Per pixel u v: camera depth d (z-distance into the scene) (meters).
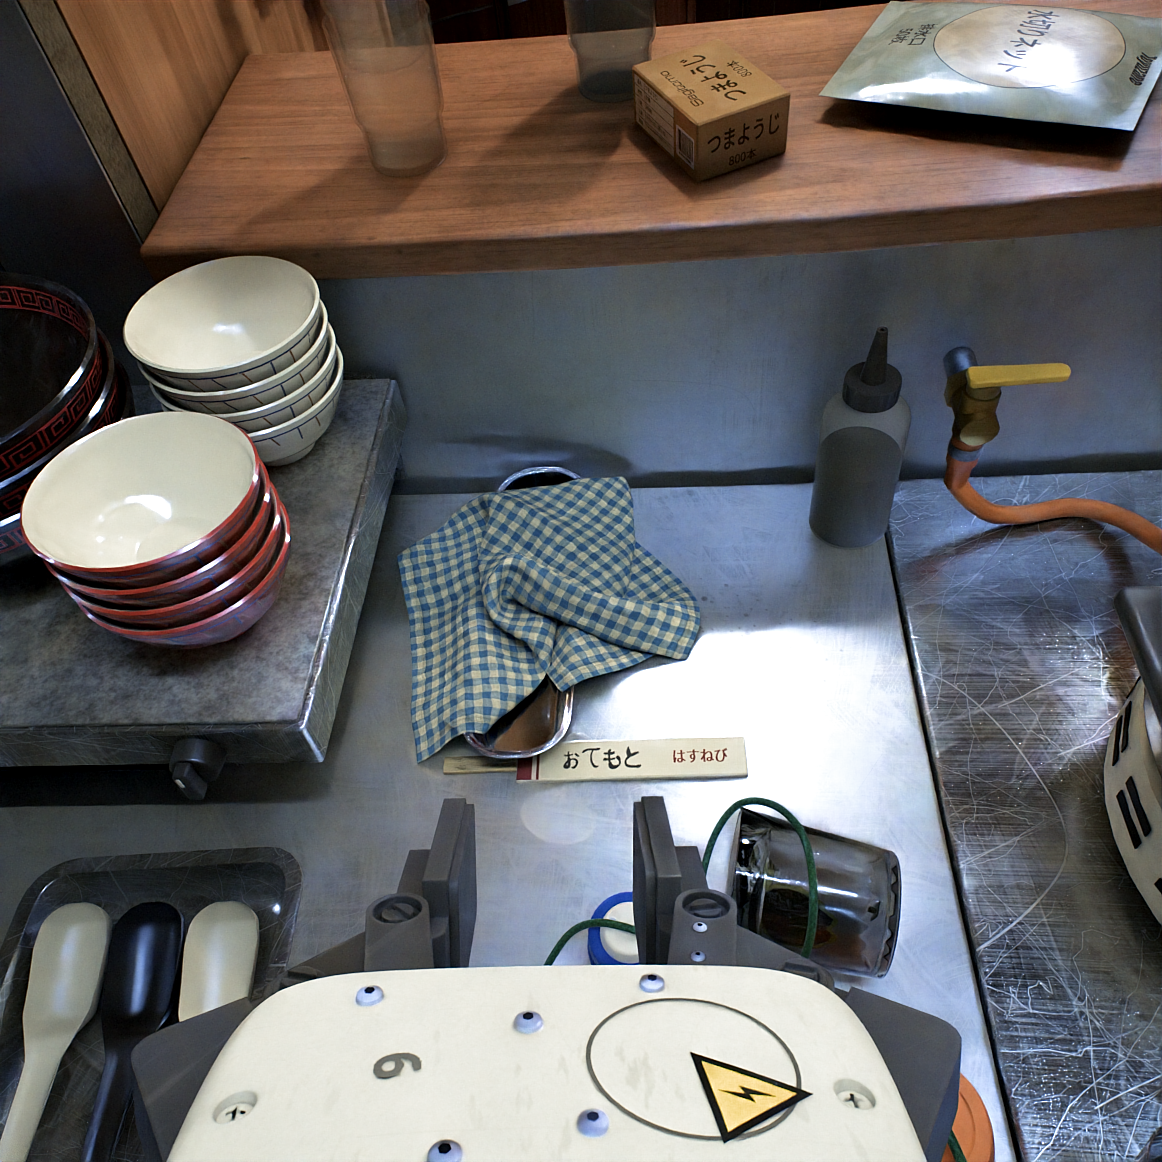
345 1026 0.148
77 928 0.631
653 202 0.675
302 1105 0.132
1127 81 0.668
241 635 0.623
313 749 0.597
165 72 0.756
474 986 0.157
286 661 0.607
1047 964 0.581
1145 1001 0.565
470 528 0.816
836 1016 0.152
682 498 0.842
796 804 0.655
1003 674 0.704
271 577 0.569
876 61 0.716
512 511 0.789
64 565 0.511
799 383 0.774
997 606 0.741
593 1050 0.140
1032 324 0.725
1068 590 0.745
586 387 0.787
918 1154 0.129
